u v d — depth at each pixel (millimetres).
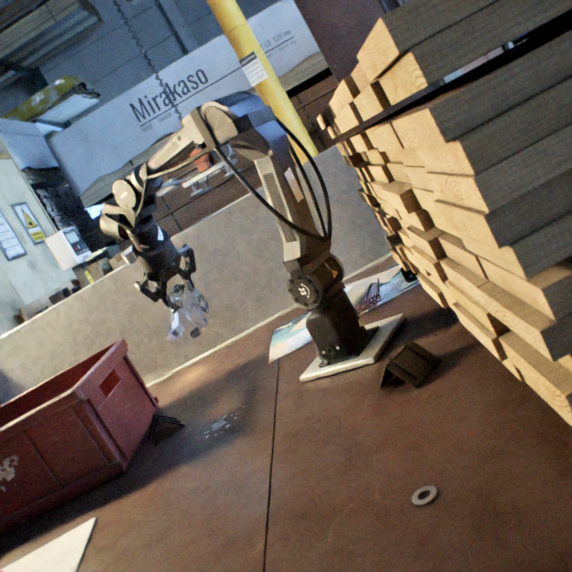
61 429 1008
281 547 578
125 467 1031
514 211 335
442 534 477
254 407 988
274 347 1259
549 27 872
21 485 1030
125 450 1058
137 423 1156
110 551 762
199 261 1501
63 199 6119
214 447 915
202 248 1495
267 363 1181
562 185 332
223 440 923
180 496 812
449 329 860
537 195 333
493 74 322
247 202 1472
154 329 1537
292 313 1460
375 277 1351
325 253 956
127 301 1522
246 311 1526
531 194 333
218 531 670
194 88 5319
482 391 652
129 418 1135
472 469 535
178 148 963
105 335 1540
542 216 336
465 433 594
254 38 3904
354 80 562
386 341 929
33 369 1560
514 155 326
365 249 1493
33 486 1030
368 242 1490
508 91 324
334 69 4170
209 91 5325
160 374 1560
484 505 482
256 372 1164
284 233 923
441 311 943
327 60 4158
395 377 807
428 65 322
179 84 5317
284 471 723
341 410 800
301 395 927
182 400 1255
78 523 911
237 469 798
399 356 774
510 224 337
